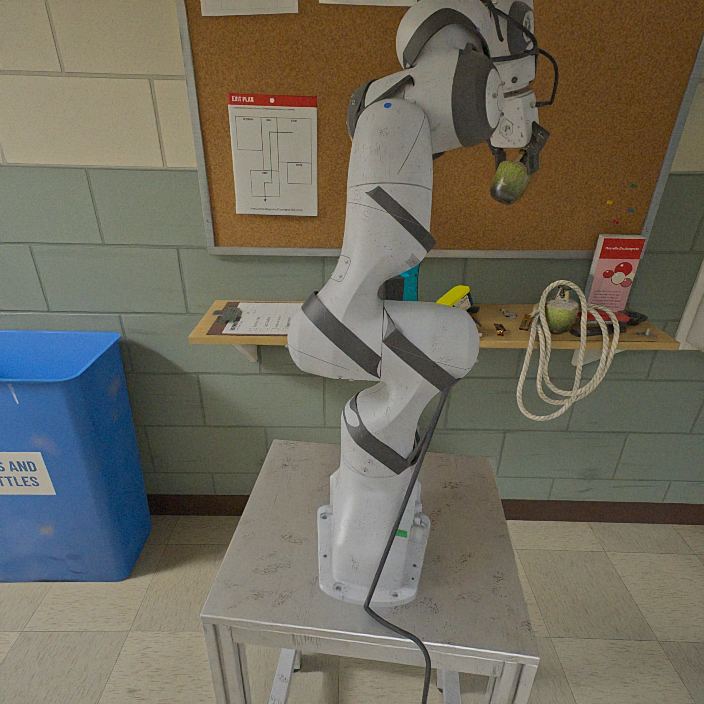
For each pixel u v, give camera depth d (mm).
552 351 1455
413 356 585
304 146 1188
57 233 1306
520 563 1600
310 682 1261
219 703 730
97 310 1407
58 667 1295
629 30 1080
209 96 1142
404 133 556
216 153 1199
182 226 1293
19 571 1496
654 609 1464
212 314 1248
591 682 1275
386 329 586
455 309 611
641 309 1391
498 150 1107
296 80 1126
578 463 1650
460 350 586
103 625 1397
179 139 1196
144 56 1118
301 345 602
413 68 629
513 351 1457
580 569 1584
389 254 570
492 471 902
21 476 1310
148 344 1456
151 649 1336
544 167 1208
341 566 666
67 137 1198
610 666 1312
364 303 587
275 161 1204
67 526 1402
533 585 1527
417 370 593
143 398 1545
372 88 652
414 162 561
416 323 587
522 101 984
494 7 782
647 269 1338
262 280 1360
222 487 1714
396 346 583
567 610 1453
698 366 1475
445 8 619
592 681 1277
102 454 1328
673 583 1546
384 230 566
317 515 795
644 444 1610
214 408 1561
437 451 1633
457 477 885
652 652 1349
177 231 1300
